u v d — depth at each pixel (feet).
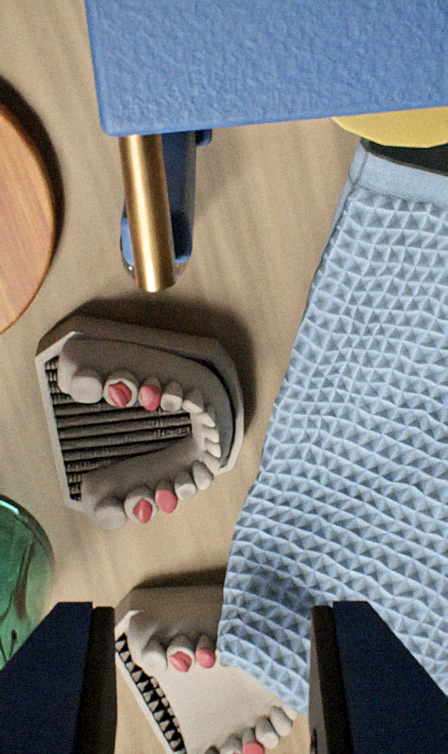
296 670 1.504
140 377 1.447
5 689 0.391
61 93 1.412
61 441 1.531
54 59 1.398
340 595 1.529
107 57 1.003
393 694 0.390
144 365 1.458
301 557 1.548
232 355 1.540
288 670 1.502
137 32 0.996
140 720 1.755
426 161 1.429
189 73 1.009
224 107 1.020
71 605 0.430
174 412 1.518
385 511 1.523
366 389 1.537
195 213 1.468
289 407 1.527
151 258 1.081
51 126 1.427
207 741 1.670
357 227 1.414
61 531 1.635
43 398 1.509
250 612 1.515
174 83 1.012
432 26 0.998
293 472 1.565
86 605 0.430
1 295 1.472
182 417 1.520
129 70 1.008
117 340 1.480
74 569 1.657
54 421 1.521
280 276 1.500
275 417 1.543
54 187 1.455
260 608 1.518
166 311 1.516
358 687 0.393
